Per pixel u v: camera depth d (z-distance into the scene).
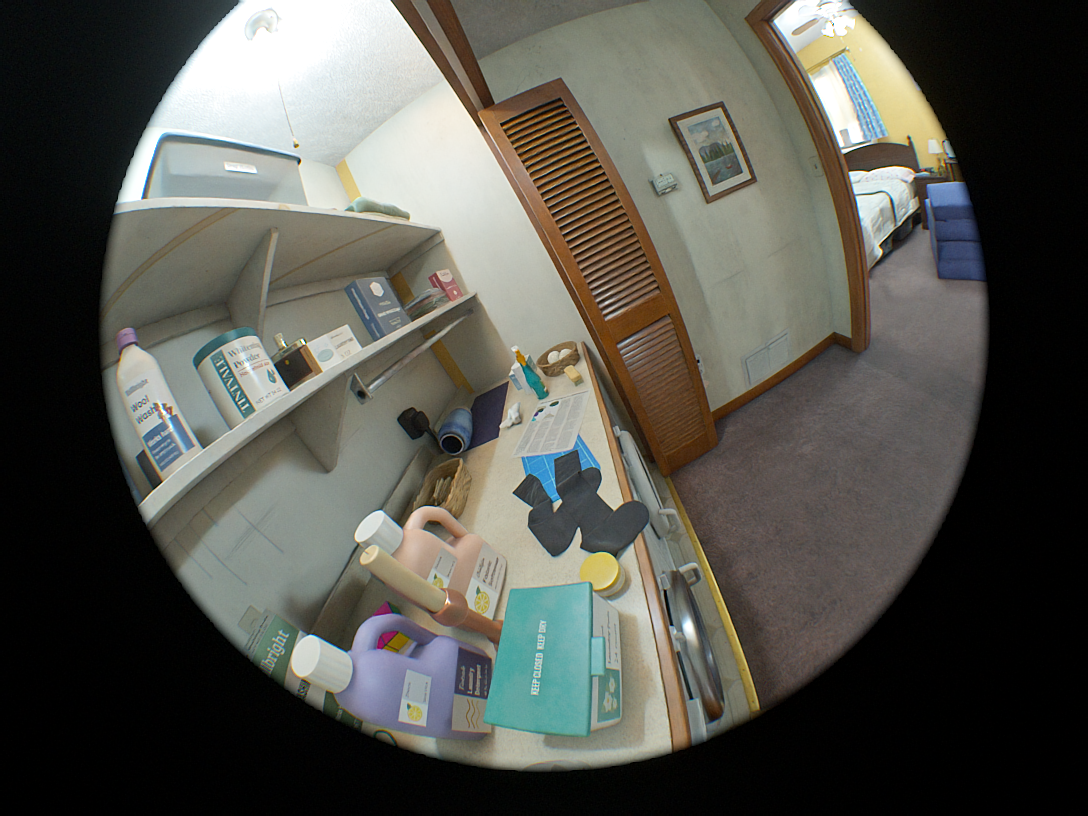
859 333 1.009
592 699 0.105
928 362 0.586
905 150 1.000
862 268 0.889
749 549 0.702
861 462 0.630
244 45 0.220
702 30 0.806
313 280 0.755
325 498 0.507
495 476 0.676
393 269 1.232
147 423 0.091
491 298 1.279
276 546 0.317
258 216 0.323
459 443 0.926
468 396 1.410
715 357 1.323
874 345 0.983
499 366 1.379
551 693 0.116
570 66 0.942
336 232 0.596
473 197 1.146
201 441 0.274
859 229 0.828
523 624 0.202
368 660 0.116
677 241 1.166
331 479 0.555
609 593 0.271
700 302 1.243
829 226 0.992
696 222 1.134
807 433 0.955
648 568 0.290
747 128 0.966
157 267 0.169
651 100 0.974
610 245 1.000
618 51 0.901
